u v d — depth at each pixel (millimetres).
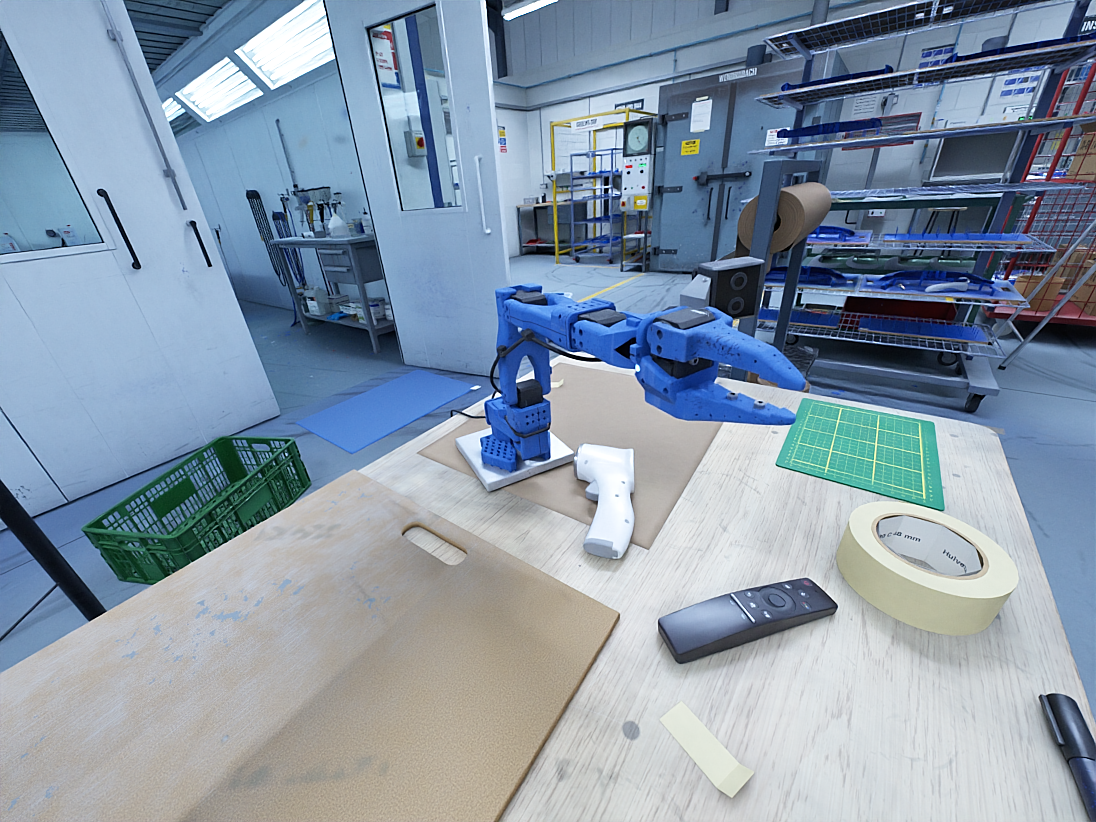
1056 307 2146
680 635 353
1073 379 2202
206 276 2105
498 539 494
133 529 1707
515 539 492
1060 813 249
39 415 1759
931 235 2022
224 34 3265
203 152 5128
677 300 4267
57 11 1547
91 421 1893
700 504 520
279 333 4337
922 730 294
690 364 268
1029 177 3114
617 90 6483
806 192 849
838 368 2235
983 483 512
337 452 2127
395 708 328
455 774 287
